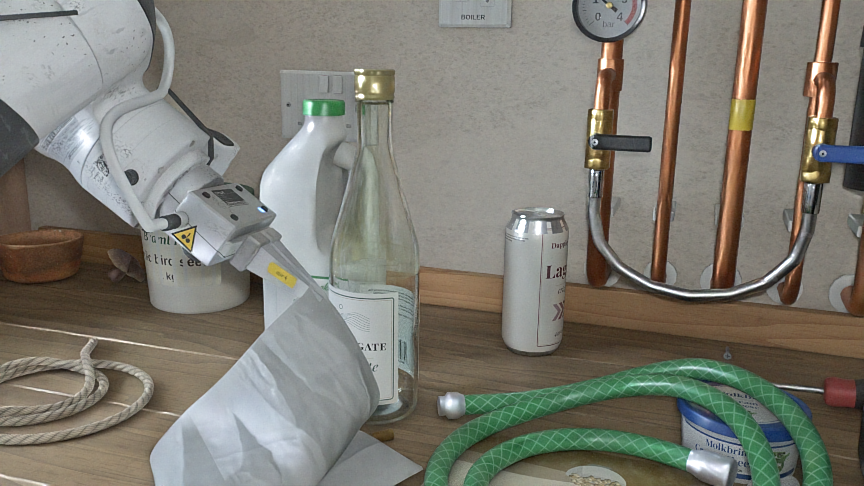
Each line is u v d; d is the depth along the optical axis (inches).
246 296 39.50
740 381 24.78
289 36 39.61
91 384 29.14
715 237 35.18
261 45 40.22
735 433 22.57
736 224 31.84
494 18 35.79
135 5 20.32
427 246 39.74
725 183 31.68
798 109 33.00
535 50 35.89
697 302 35.29
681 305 35.54
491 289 38.30
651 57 34.38
